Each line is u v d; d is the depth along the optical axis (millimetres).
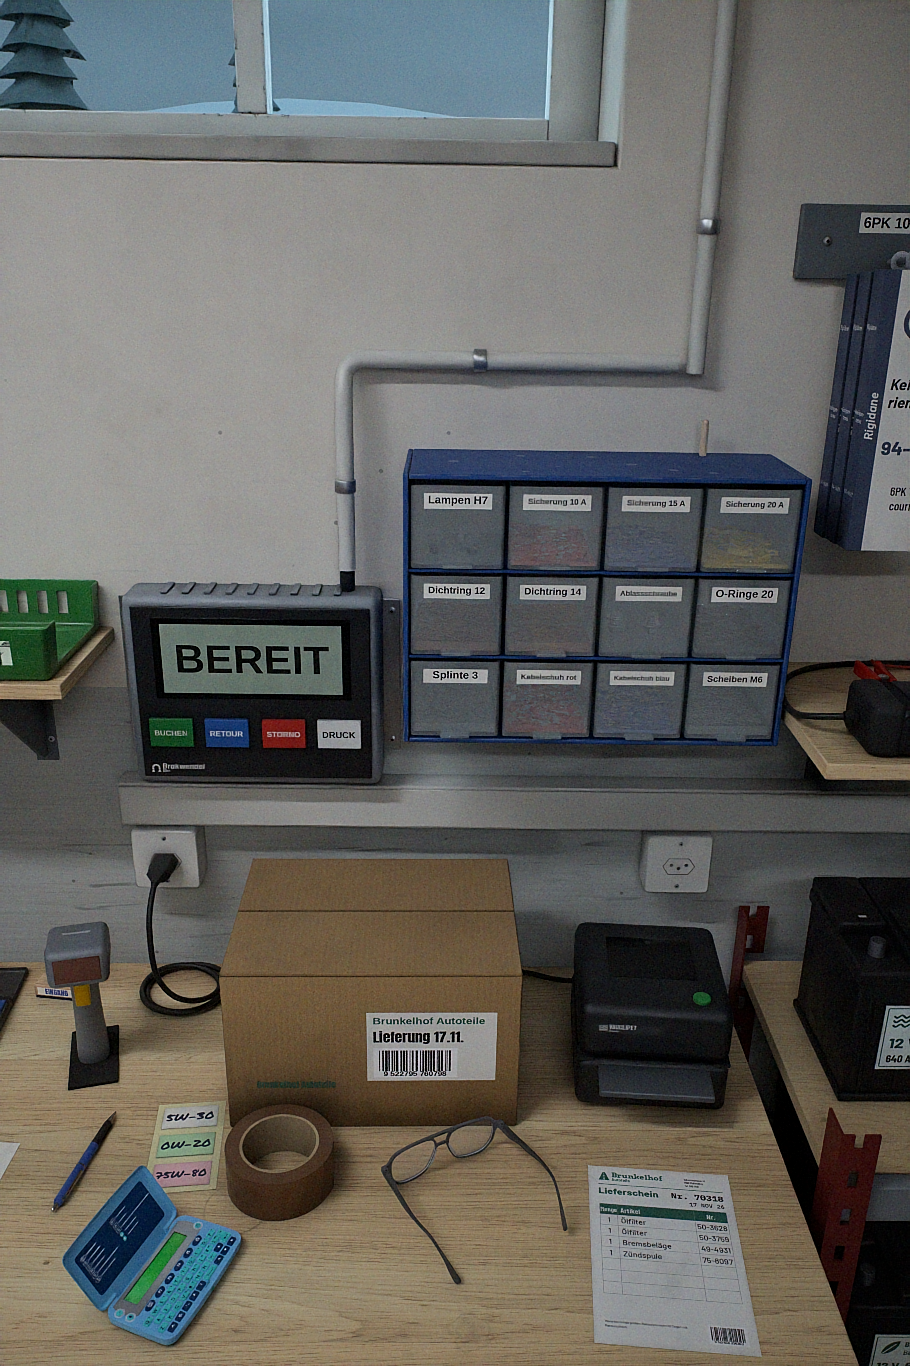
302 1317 1017
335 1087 1219
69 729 1407
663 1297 1042
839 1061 1249
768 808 1408
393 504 1304
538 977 1495
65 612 1351
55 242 1199
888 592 1347
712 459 1241
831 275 1204
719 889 1497
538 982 1492
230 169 1174
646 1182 1171
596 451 1280
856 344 1156
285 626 1281
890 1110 1234
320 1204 1138
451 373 1251
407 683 1216
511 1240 1100
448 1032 1195
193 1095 1282
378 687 1318
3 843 1466
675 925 1518
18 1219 1115
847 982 1227
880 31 1130
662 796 1401
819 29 1129
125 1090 1288
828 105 1154
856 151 1170
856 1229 1146
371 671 1306
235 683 1306
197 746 1337
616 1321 1017
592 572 1173
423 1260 1077
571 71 1292
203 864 1456
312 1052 1201
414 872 1358
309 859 1383
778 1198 1154
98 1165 1182
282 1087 1217
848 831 1424
